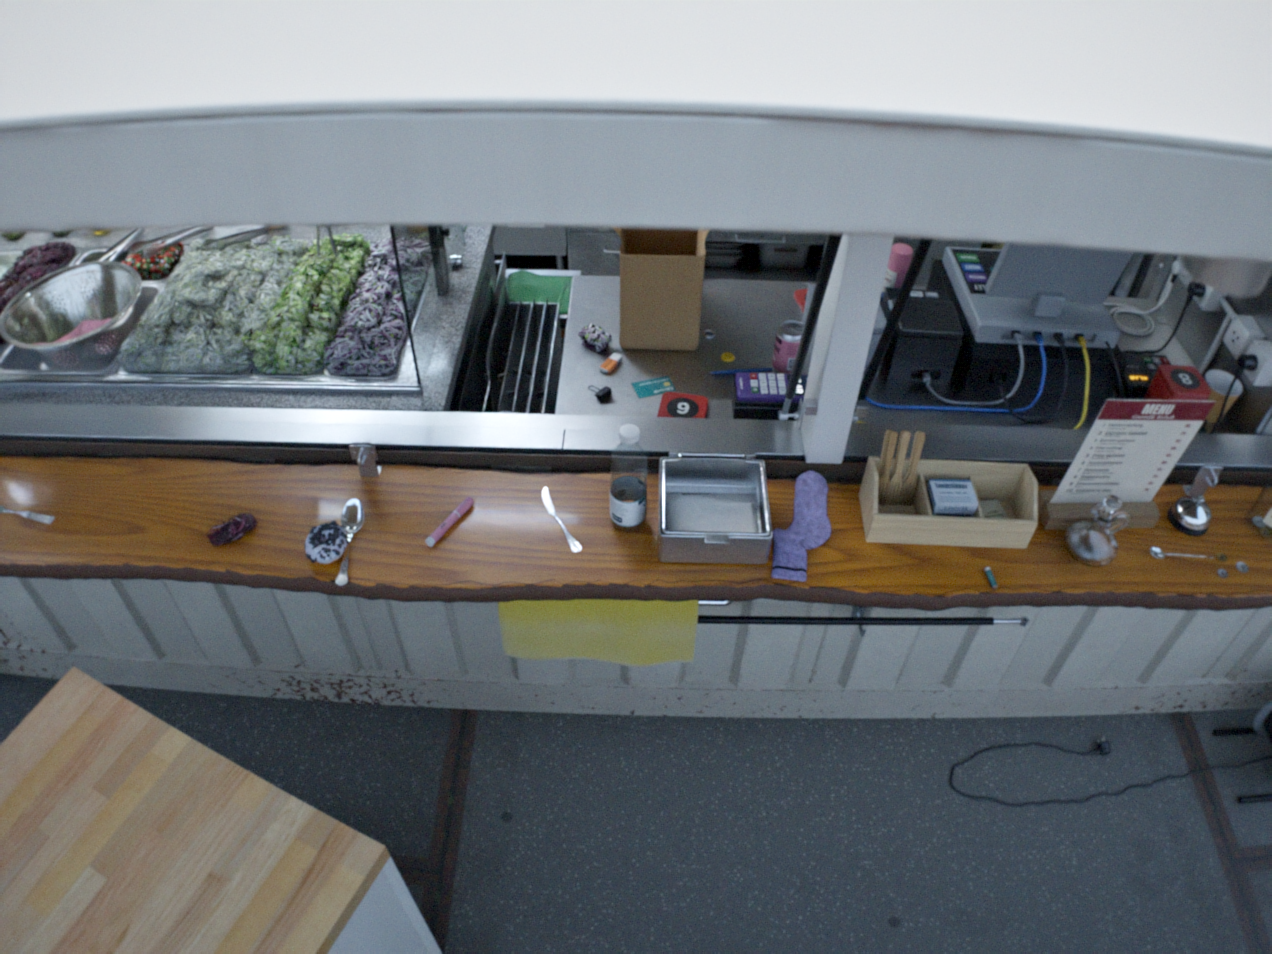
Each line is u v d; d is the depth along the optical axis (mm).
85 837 1200
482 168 251
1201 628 2126
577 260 3514
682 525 1630
